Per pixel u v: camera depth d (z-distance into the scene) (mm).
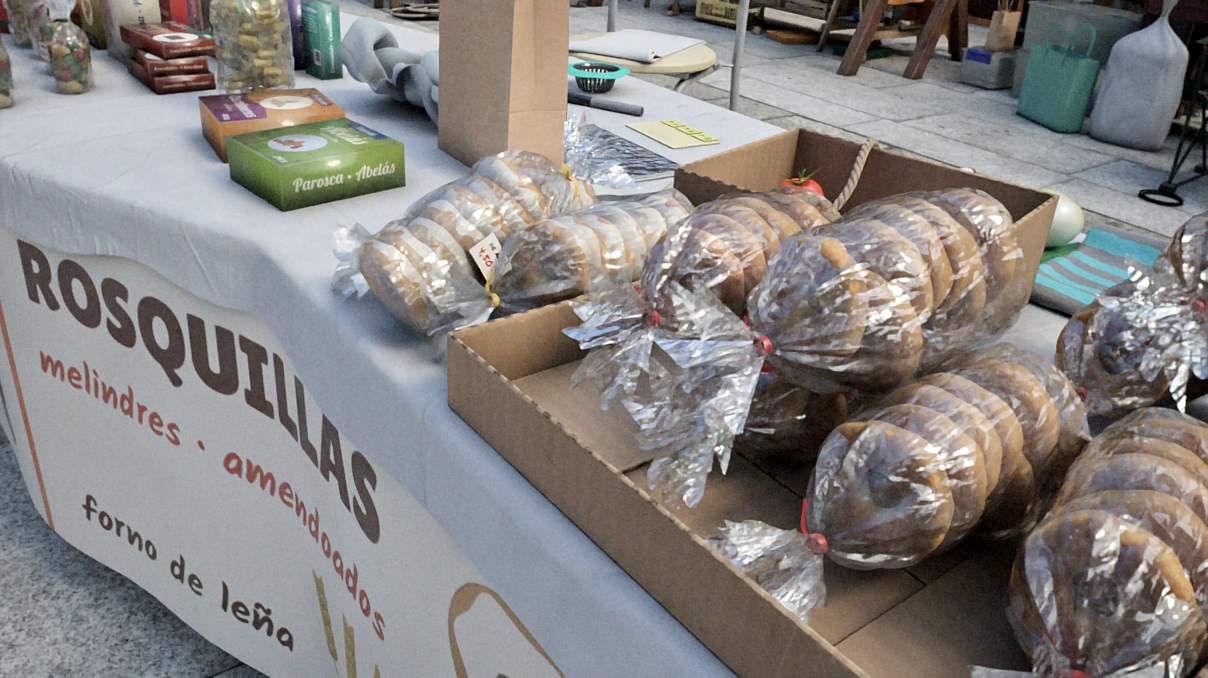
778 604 425
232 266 938
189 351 1042
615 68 1542
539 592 575
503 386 588
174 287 1015
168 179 1055
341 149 1016
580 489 541
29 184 1096
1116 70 4350
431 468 670
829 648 403
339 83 1480
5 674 1344
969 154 4128
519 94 1037
